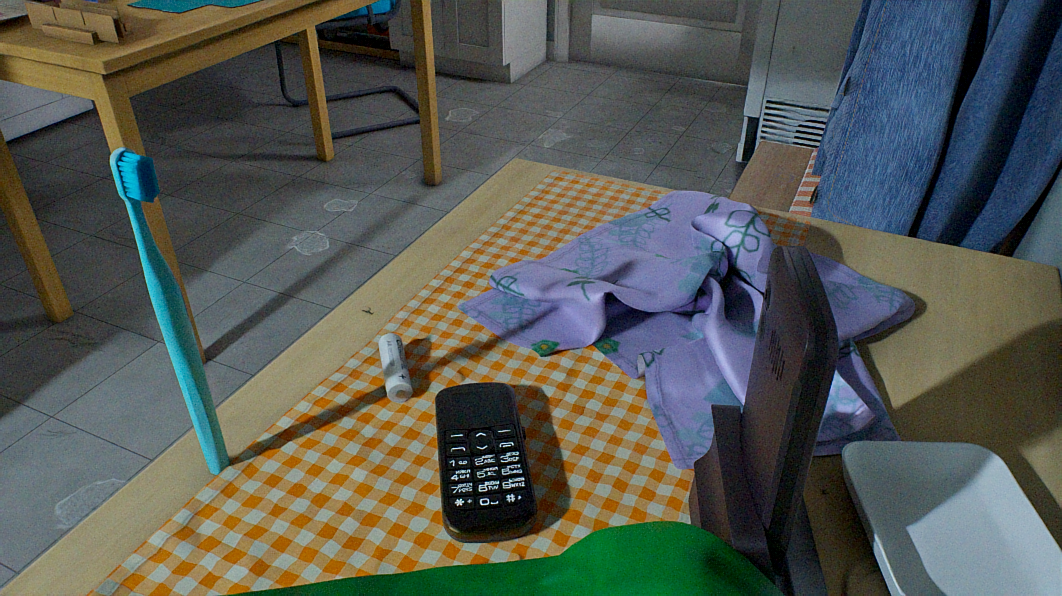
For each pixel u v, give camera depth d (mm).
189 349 361
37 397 1796
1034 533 360
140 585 348
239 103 3366
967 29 611
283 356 485
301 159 2888
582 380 465
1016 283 556
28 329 2012
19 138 3044
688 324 510
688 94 3474
